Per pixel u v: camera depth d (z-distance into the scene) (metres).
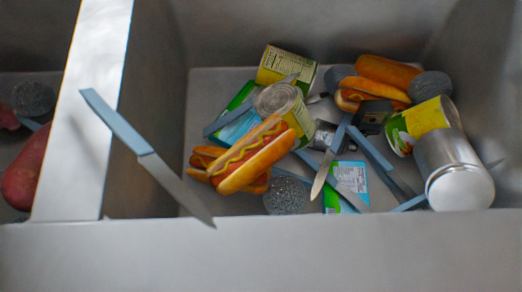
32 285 0.330
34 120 0.732
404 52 0.763
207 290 0.329
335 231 0.351
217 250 0.343
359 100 0.666
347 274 0.335
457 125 0.633
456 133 0.586
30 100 0.692
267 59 0.689
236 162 0.573
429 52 0.753
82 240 0.347
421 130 0.626
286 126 0.582
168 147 0.612
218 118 0.704
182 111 0.722
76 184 0.371
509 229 0.352
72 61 0.435
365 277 0.334
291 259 0.340
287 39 0.719
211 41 0.718
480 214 0.358
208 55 0.752
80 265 0.338
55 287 0.330
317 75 0.780
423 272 0.336
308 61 0.705
